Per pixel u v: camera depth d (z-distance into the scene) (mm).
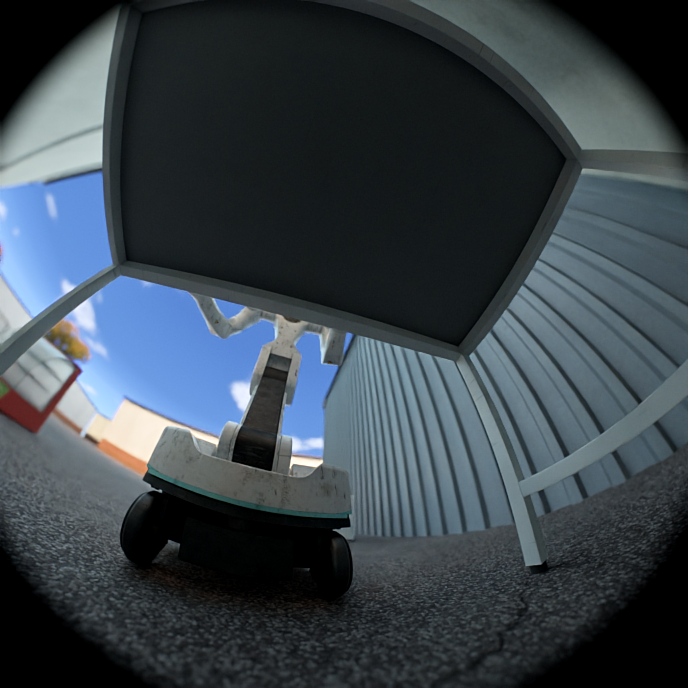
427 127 250
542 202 298
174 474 289
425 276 479
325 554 301
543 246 345
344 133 275
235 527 285
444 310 541
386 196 362
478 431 1040
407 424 1880
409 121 247
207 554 209
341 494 427
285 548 282
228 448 424
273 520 296
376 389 2902
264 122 248
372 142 286
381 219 396
